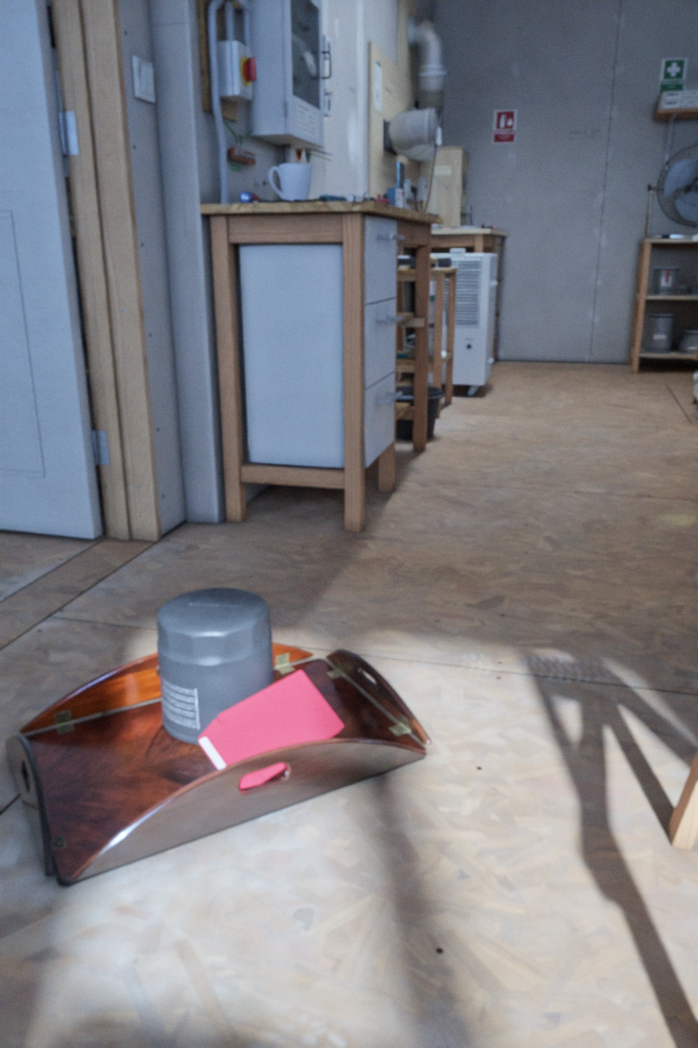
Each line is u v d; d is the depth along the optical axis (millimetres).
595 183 5279
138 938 924
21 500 2217
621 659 1549
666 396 4336
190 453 2283
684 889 991
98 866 999
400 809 1136
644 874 1015
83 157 1910
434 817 1119
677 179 4981
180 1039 805
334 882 1005
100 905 971
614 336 5532
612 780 1196
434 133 3897
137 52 1913
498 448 3210
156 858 1046
